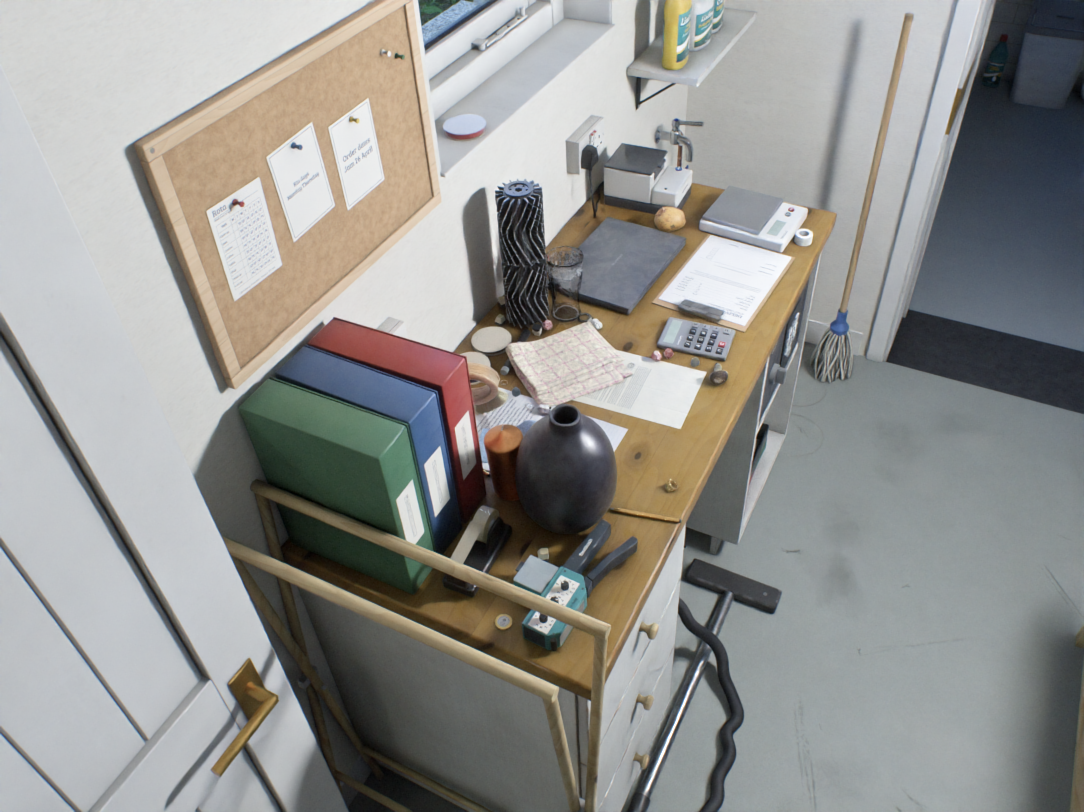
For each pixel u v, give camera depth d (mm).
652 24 2482
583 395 1836
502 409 1823
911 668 2339
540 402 1820
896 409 3036
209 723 1228
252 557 1364
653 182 2293
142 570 1049
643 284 2081
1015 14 4599
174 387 1262
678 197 2284
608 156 2466
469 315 1997
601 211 2359
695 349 1917
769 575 2568
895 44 2535
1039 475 2798
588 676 1381
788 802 2103
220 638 1197
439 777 1985
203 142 1165
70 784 1041
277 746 1405
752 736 2223
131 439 960
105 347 896
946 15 2429
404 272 1710
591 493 1475
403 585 1497
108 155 1063
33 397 852
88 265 851
